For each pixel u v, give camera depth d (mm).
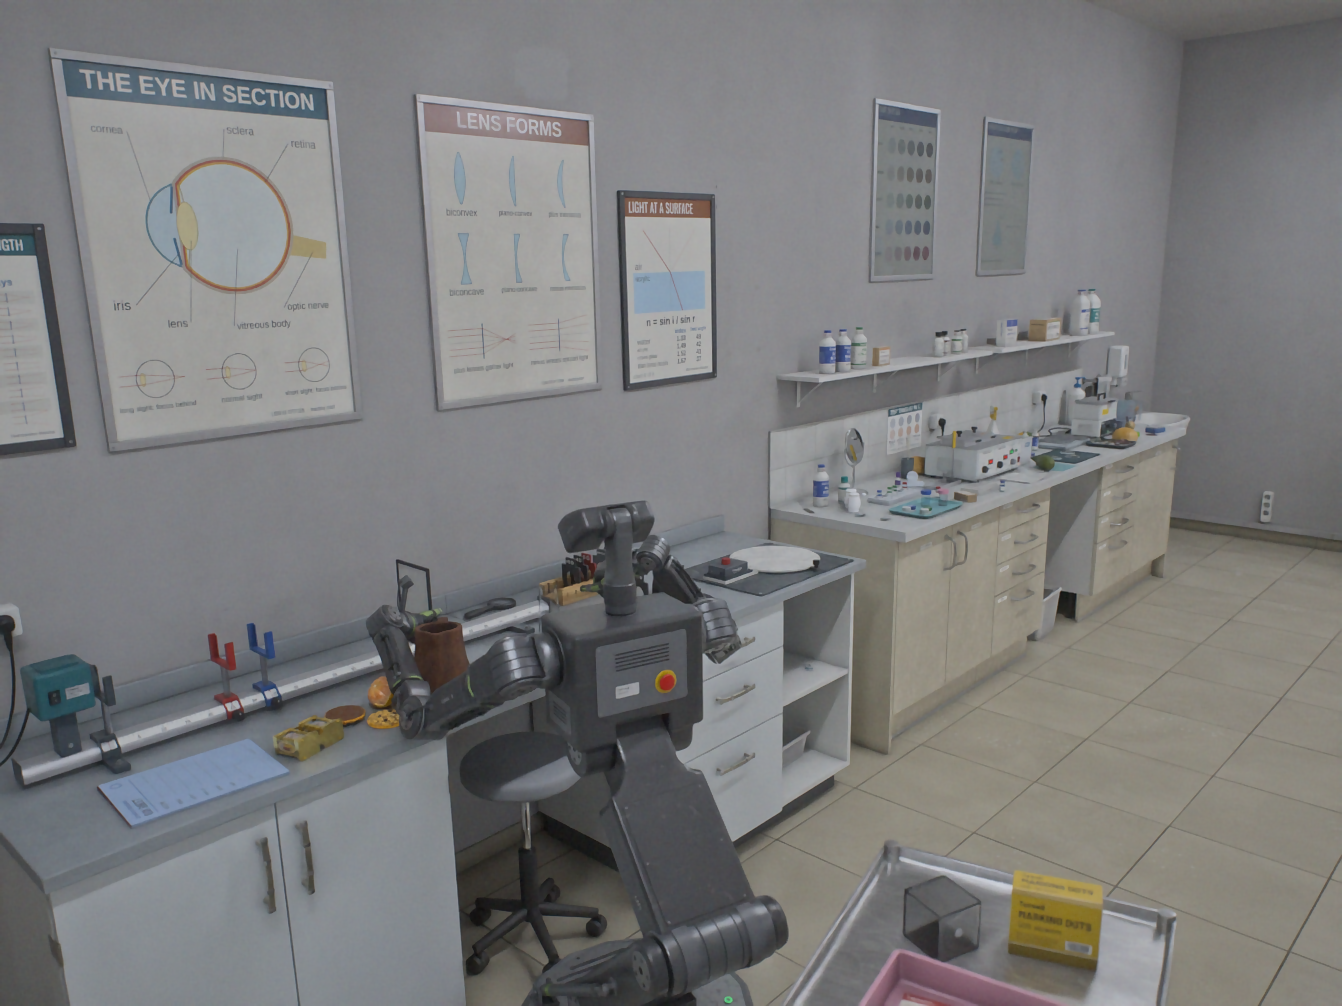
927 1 4429
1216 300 6759
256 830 2036
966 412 5211
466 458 3040
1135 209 6441
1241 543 6761
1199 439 6986
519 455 3182
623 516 2012
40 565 2259
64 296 2215
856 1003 1414
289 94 2495
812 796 3651
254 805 2003
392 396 2830
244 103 2421
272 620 2672
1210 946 2837
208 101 2363
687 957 1842
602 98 3210
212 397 2469
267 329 2542
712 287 3690
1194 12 5832
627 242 3367
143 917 1897
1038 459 4800
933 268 4770
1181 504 7143
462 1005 2500
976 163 4936
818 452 4322
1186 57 6615
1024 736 4100
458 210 2887
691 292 3622
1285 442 6641
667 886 1917
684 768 2068
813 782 3548
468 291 2951
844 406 4431
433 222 2835
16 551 2221
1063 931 1471
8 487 2192
